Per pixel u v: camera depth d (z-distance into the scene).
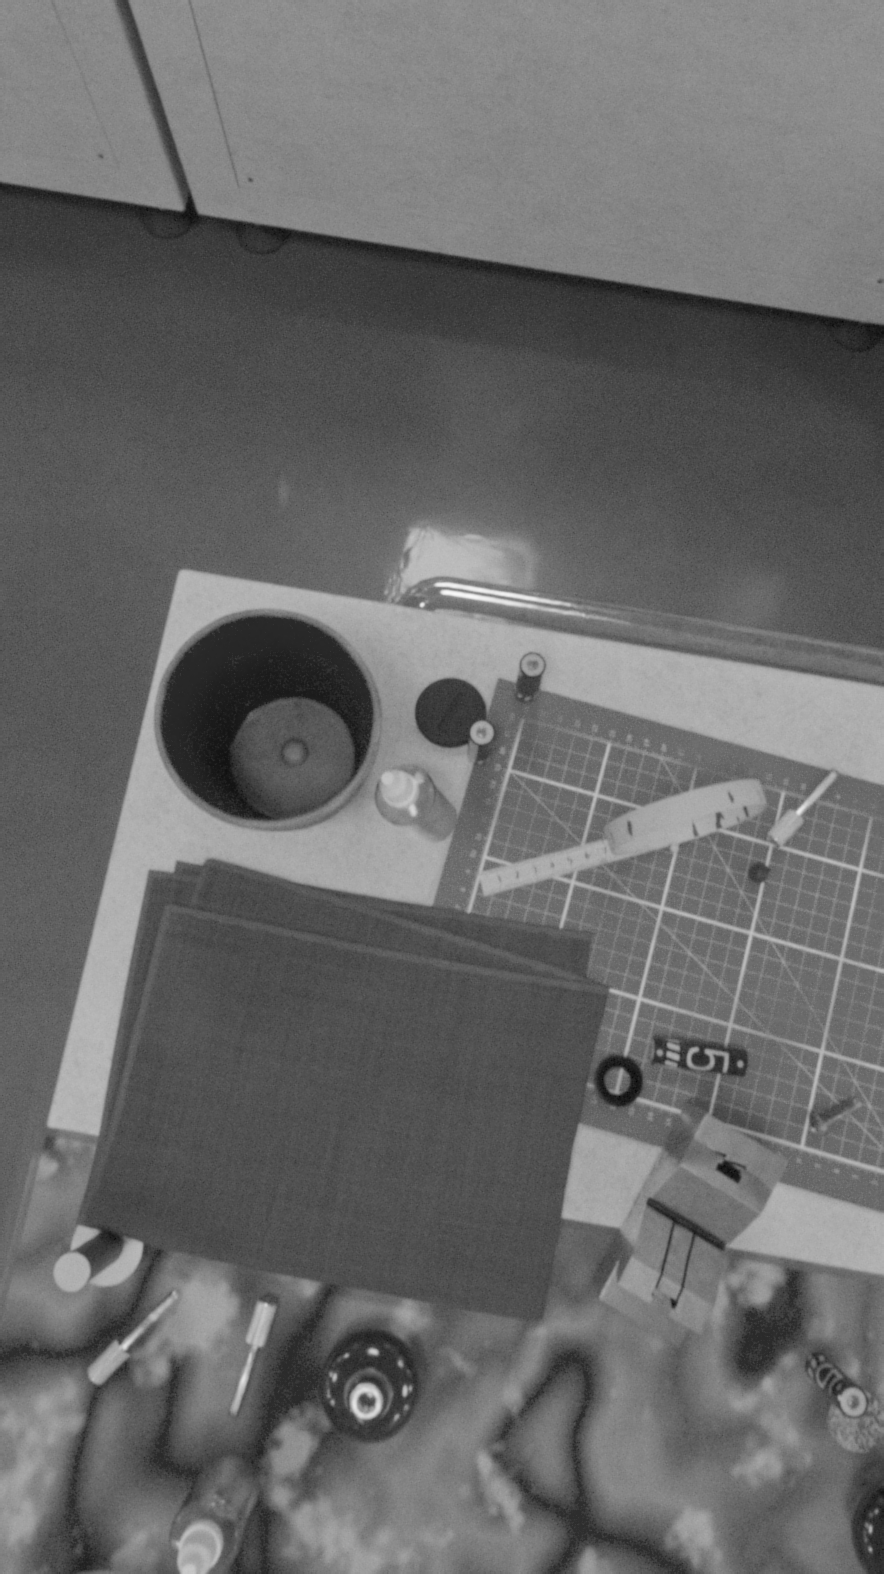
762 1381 0.542
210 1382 0.539
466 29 1.286
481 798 0.597
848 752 0.608
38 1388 0.537
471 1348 0.543
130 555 1.687
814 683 0.616
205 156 1.562
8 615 1.665
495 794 0.598
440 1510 0.529
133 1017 0.572
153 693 0.610
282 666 0.569
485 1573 0.524
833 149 1.362
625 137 1.400
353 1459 0.533
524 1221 0.550
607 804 0.597
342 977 0.575
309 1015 0.571
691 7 1.209
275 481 1.715
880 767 0.607
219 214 1.677
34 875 1.587
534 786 0.599
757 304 1.790
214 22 1.337
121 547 1.690
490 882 0.587
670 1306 0.506
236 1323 0.544
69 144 1.586
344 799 0.502
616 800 0.598
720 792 0.516
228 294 1.780
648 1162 0.563
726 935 0.584
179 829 0.594
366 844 0.594
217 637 0.524
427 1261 0.544
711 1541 0.528
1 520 1.696
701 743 0.605
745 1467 0.534
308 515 1.705
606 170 1.459
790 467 1.732
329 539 1.697
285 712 0.600
